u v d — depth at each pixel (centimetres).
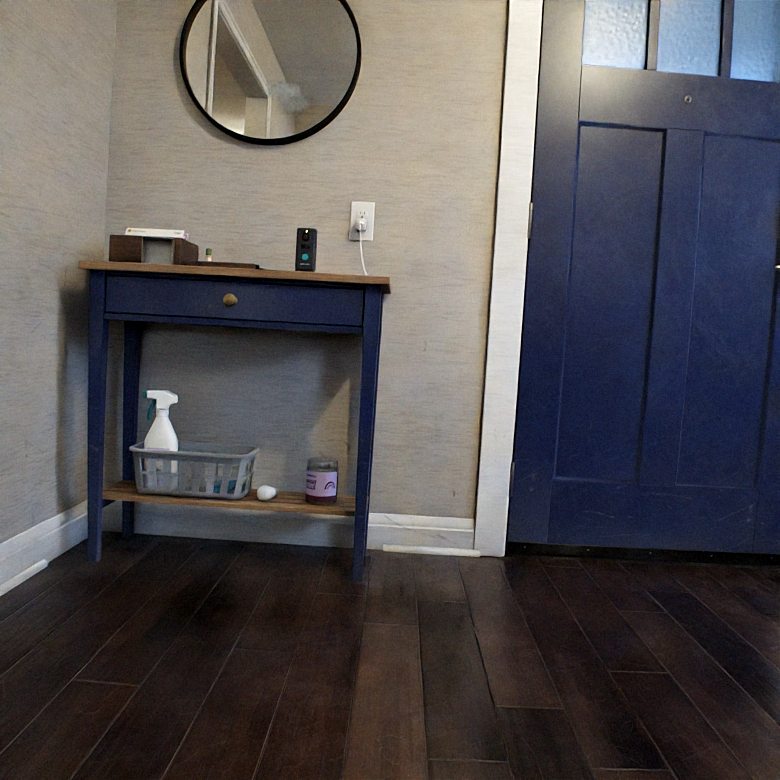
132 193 186.8
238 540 192.7
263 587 157.9
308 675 117.4
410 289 188.5
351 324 161.1
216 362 190.3
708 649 136.2
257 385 190.7
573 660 129.0
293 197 186.7
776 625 150.1
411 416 191.2
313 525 192.3
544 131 184.9
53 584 149.8
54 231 159.9
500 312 187.1
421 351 189.7
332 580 165.6
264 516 192.4
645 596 166.0
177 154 185.9
